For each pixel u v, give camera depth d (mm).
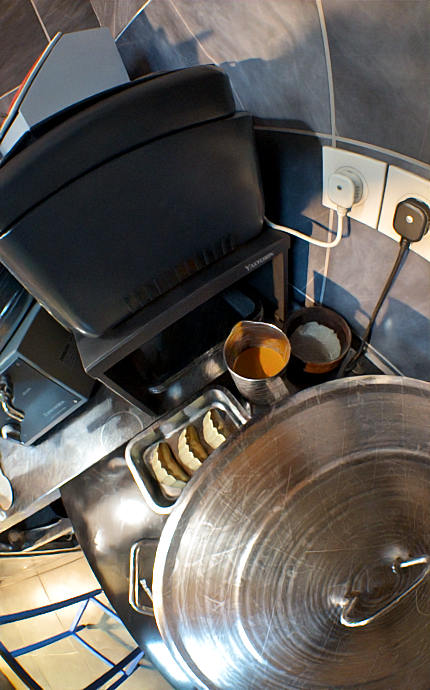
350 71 111
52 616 734
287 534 161
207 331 487
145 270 240
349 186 201
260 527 170
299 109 195
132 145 150
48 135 114
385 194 188
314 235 340
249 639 110
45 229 156
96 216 175
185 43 193
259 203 259
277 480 190
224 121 168
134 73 331
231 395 376
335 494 168
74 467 411
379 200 200
